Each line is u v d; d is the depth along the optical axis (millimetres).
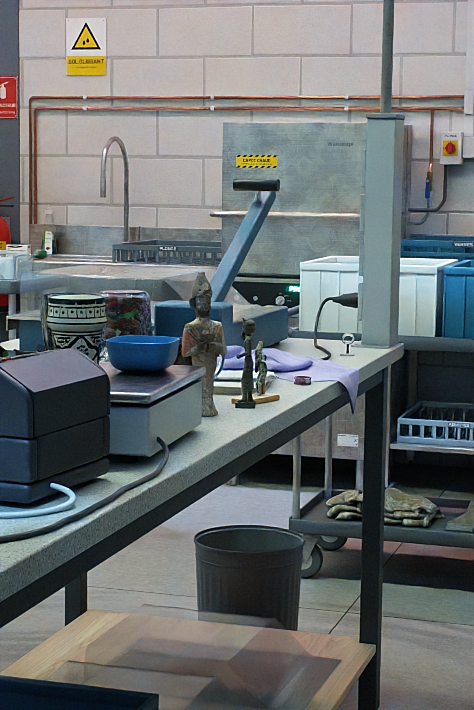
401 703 3642
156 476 1896
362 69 6504
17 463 1696
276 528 3908
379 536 3425
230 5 6646
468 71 6341
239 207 5950
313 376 2831
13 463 1698
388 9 3284
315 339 3353
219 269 3024
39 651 3375
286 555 3690
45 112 6962
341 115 6554
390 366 5911
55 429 1741
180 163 6797
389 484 6000
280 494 5978
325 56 6546
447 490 6100
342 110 6551
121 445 1964
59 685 2547
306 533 4682
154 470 1933
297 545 3719
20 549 1524
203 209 6790
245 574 3662
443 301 4501
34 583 1601
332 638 3497
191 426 2170
